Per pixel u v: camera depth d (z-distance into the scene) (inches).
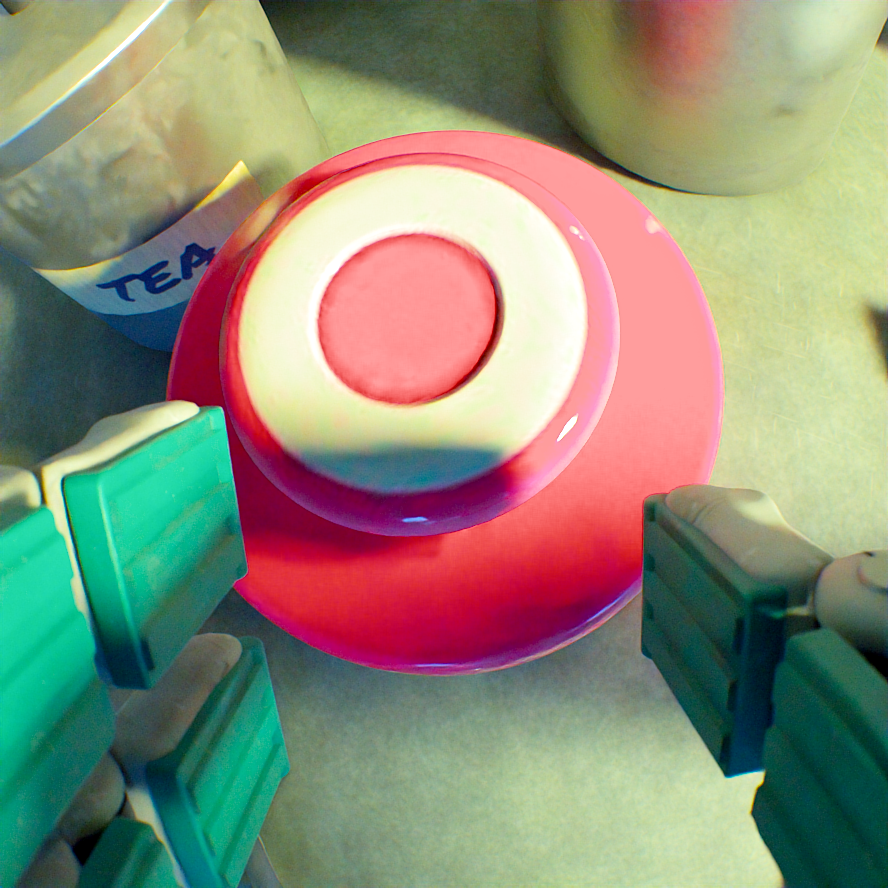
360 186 4.19
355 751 7.85
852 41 5.20
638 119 7.51
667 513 2.74
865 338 7.99
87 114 4.49
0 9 4.44
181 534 2.39
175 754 2.30
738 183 8.06
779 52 5.50
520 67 9.32
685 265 4.81
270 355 4.03
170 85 4.96
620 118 7.71
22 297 9.69
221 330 4.25
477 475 3.79
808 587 2.02
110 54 4.17
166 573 2.25
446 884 7.42
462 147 5.15
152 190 5.76
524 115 9.14
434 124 9.27
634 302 4.70
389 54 9.65
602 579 4.45
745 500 2.65
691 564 2.45
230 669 2.87
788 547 2.23
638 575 4.46
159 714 2.48
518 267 3.95
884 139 8.47
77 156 4.85
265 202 5.32
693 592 2.40
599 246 4.80
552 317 3.87
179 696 2.61
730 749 2.16
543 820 7.45
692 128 7.19
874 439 7.75
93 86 4.29
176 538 2.35
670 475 4.51
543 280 3.92
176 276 7.04
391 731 7.85
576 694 7.69
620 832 7.31
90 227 5.77
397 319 4.02
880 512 7.58
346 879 7.56
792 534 2.40
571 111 8.46
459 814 7.58
